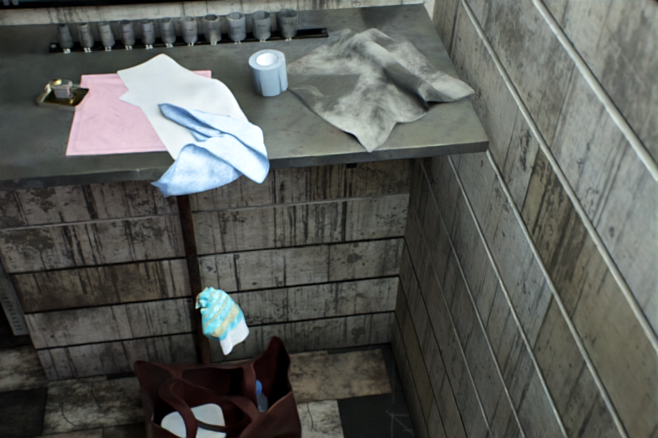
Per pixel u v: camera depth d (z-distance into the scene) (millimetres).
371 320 2110
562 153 966
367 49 1294
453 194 1446
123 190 1668
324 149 1142
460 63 1336
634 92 789
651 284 790
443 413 1674
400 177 1759
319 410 2036
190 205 1671
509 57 1111
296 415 1824
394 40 1359
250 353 2133
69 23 1380
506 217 1180
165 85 1245
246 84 1258
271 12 1423
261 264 1892
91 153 1124
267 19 1322
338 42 1343
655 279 781
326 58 1315
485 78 1218
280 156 1129
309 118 1196
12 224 1689
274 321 2052
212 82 1216
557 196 991
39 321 1916
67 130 1163
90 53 1313
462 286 1443
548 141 1004
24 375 2102
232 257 1860
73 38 1345
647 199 782
